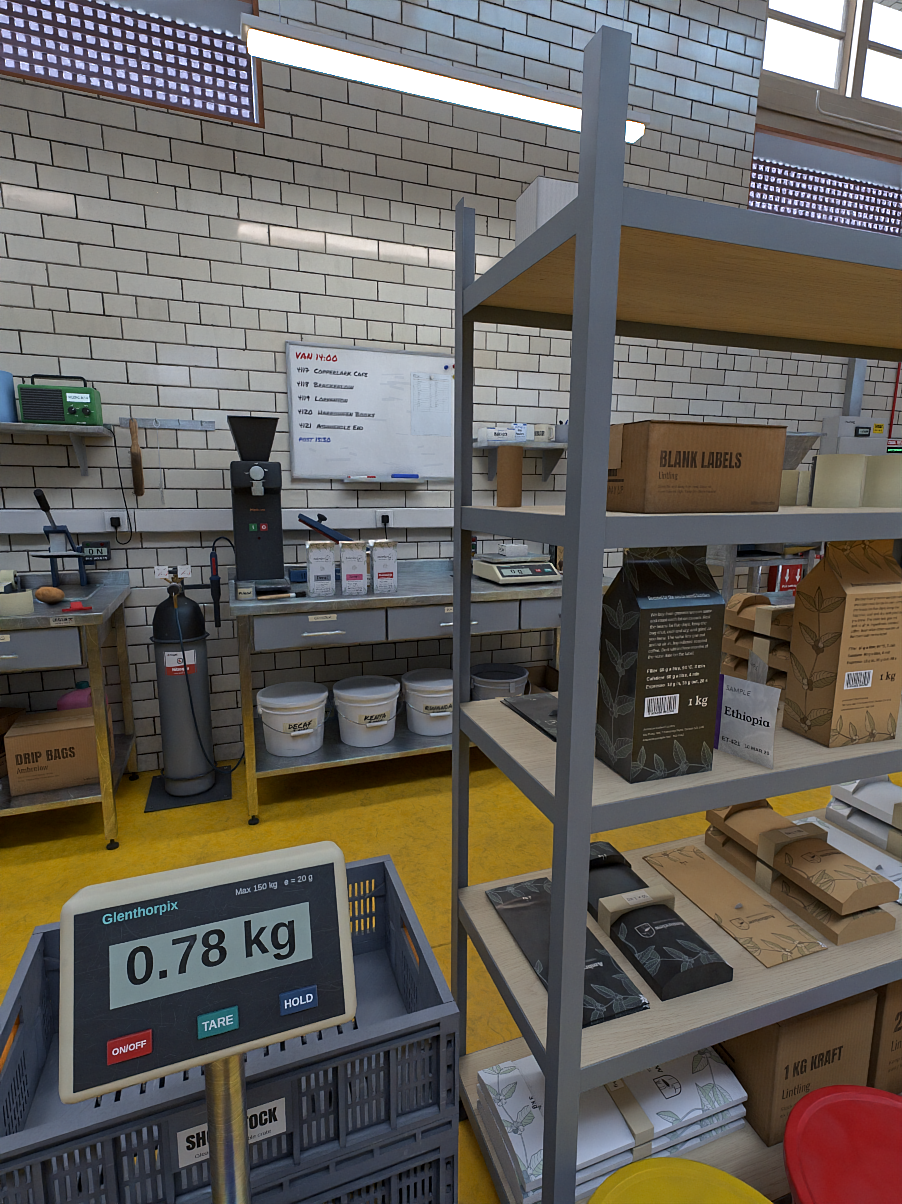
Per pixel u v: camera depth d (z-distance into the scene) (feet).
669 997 3.326
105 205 8.350
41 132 8.008
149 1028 1.793
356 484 10.078
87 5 8.614
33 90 7.917
